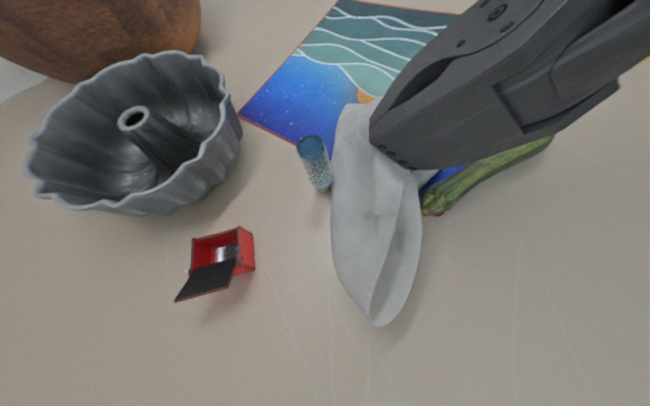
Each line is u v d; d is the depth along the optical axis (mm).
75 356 300
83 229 381
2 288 361
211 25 566
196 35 480
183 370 269
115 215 381
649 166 266
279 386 244
